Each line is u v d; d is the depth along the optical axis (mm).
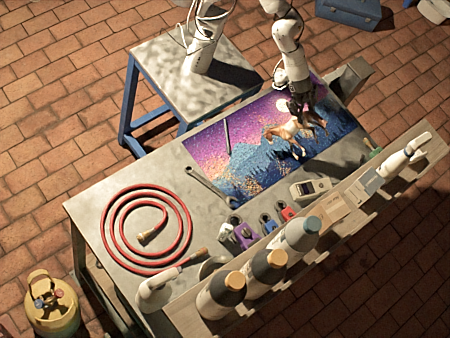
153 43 2169
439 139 1770
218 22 1878
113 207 1738
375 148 2065
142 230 1726
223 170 1879
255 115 2005
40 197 2585
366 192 1508
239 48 3248
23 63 2889
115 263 1660
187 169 1854
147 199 1776
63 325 2029
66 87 2880
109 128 2829
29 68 2883
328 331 2600
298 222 1279
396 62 3505
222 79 2162
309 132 2025
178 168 1848
